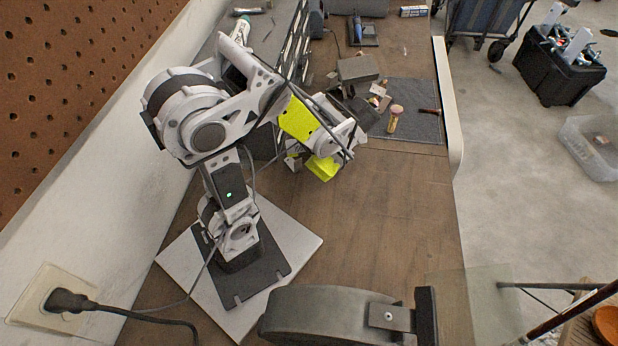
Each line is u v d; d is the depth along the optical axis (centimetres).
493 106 215.6
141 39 43.9
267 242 56.7
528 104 216.5
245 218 44.0
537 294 140.5
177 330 50.0
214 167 34.0
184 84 27.6
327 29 104.6
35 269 34.9
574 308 80.8
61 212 37.3
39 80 30.2
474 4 213.5
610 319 86.9
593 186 175.1
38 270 35.2
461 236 157.8
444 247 58.0
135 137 48.9
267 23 65.6
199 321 50.8
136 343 49.0
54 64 31.6
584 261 149.4
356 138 47.8
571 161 185.9
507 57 250.1
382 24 106.2
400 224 60.9
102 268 45.2
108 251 46.0
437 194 65.0
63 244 38.1
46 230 35.6
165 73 28.7
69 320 39.5
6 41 27.0
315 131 41.4
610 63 243.8
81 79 34.9
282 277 53.8
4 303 31.9
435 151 72.0
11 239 31.8
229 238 44.1
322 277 54.9
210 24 69.3
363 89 80.5
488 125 204.7
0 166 27.7
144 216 53.8
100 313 46.0
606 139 192.7
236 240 45.8
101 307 36.0
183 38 59.1
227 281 52.6
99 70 37.3
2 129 27.5
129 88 46.2
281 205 63.8
